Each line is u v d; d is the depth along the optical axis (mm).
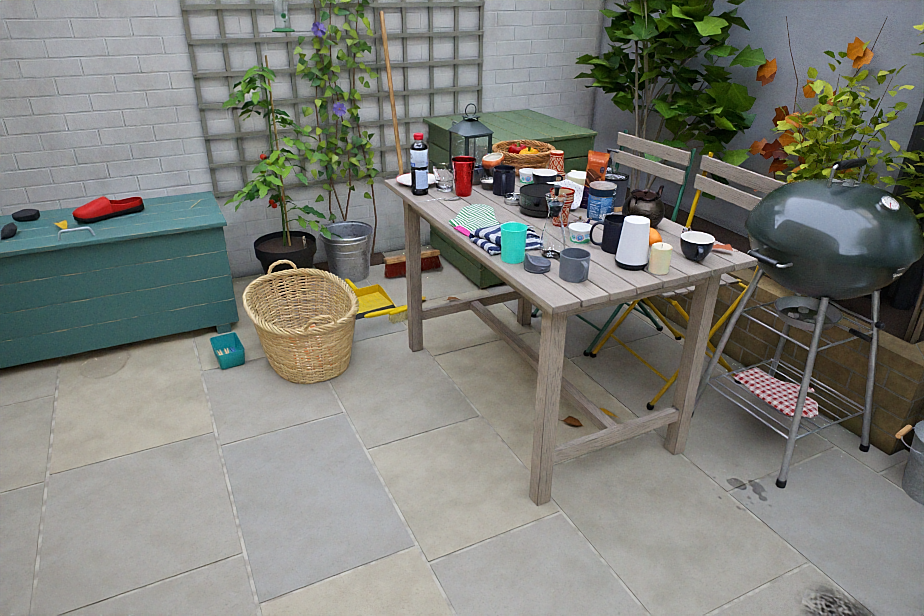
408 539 1882
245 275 3485
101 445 2243
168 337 2902
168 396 2502
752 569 1798
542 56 3723
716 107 2891
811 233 1814
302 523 1933
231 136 3135
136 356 2758
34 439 2269
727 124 2796
